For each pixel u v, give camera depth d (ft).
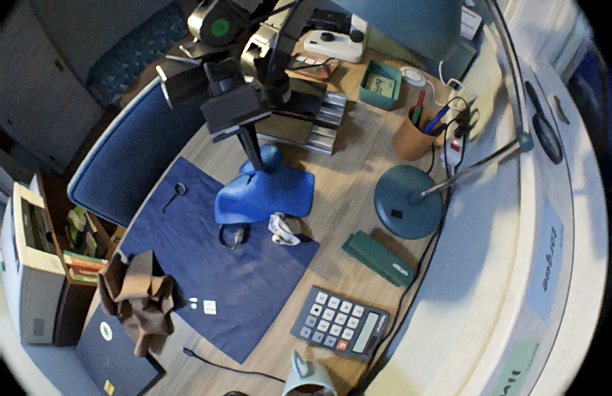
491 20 1.112
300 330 1.005
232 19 0.707
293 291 1.129
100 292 0.851
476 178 1.095
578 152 0.323
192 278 1.156
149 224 1.299
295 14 0.854
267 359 0.967
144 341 0.847
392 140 1.488
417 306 1.062
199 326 1.041
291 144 1.463
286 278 1.156
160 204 1.355
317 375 0.746
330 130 1.372
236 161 1.461
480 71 1.421
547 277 0.279
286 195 1.234
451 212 1.282
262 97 1.419
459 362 0.427
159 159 1.504
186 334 1.017
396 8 0.250
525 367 0.170
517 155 0.645
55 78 2.772
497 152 0.599
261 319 1.063
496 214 0.704
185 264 1.191
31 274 0.537
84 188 0.972
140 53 3.607
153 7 4.763
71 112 4.008
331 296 1.070
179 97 0.828
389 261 0.991
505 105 0.832
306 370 0.803
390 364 0.873
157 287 1.006
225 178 1.414
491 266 0.588
